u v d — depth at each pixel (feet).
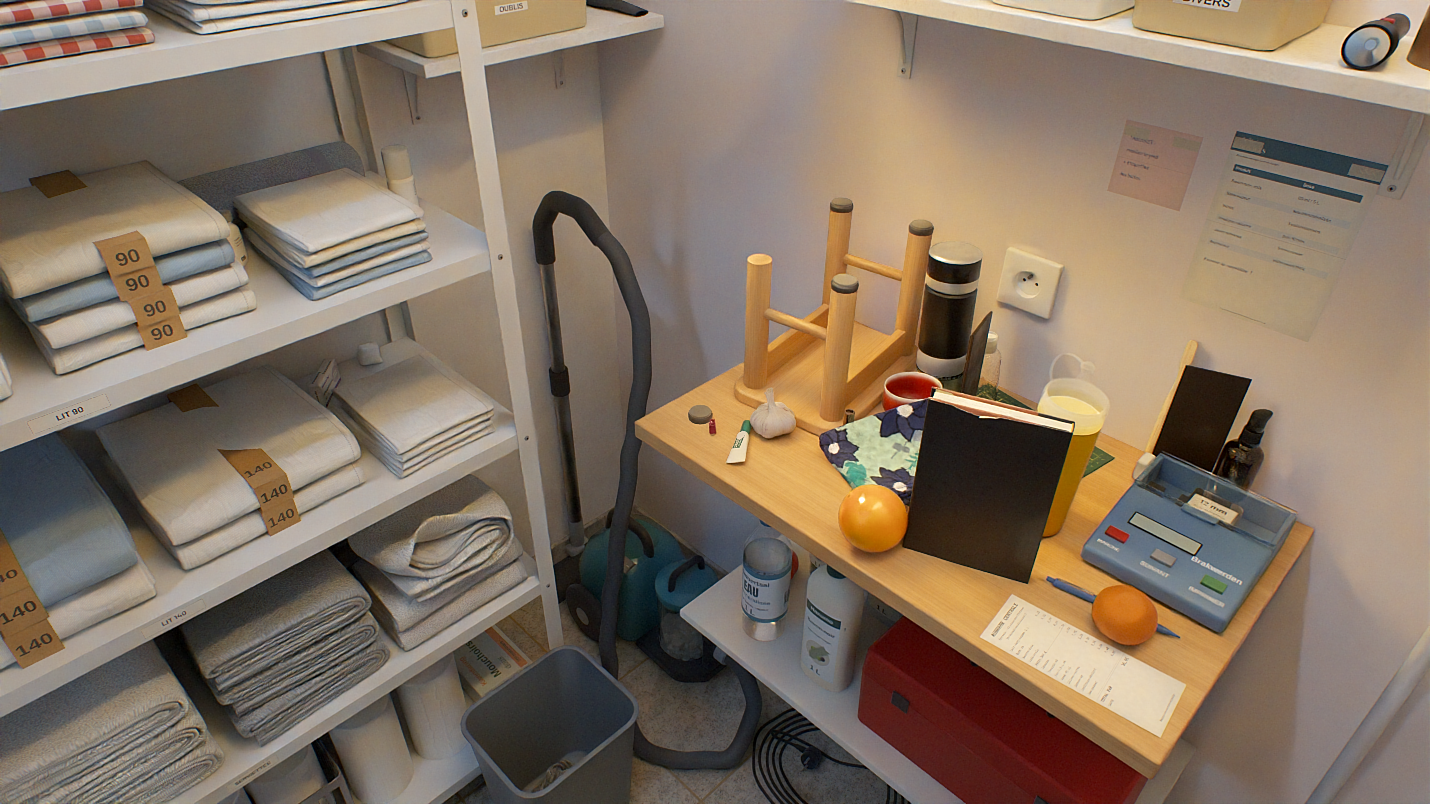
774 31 4.571
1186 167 3.419
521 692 5.449
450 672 5.347
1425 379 3.141
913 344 4.530
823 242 4.922
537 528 5.057
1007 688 4.116
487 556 4.879
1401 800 3.838
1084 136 3.653
